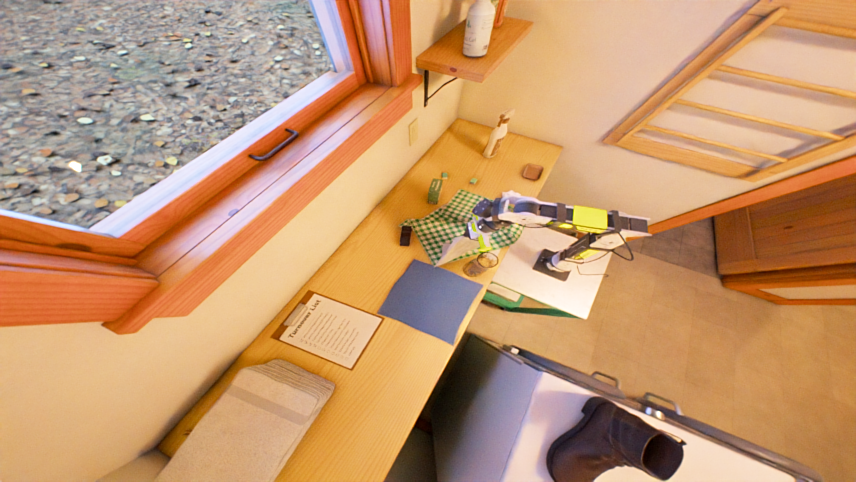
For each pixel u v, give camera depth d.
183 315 0.450
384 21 0.484
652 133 0.958
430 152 1.133
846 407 1.441
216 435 0.531
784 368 1.532
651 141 0.977
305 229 0.657
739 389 1.472
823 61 0.625
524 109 1.072
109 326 0.347
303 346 0.737
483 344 1.239
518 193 1.009
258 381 0.582
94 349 0.363
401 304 0.802
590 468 0.526
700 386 1.475
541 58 0.862
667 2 0.632
